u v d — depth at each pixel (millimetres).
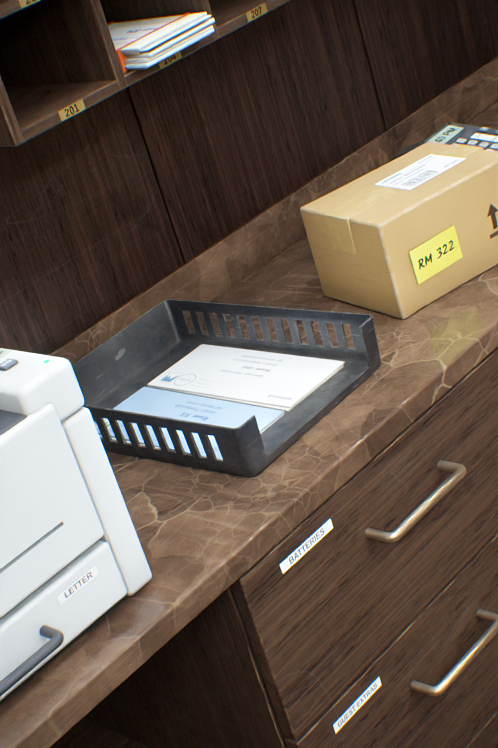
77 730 1777
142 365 1800
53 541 1244
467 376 1627
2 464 1195
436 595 1634
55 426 1232
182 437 1587
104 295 1805
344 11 2082
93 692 1246
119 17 1612
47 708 1219
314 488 1436
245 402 1627
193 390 1690
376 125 2163
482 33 2337
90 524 1274
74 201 1754
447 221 1720
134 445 1582
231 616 1422
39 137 1704
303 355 1700
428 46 2236
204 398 1662
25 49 1515
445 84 2279
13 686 1229
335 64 2080
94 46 1437
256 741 1522
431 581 1618
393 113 2190
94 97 1423
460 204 1726
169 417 1643
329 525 1473
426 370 1584
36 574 1234
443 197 1710
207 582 1336
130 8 1592
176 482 1516
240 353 1747
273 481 1459
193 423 1485
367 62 2132
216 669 1499
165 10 1556
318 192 2086
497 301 1692
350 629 1518
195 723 1597
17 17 1496
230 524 1407
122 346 1774
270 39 1975
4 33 1525
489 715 1738
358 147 2138
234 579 1363
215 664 1495
